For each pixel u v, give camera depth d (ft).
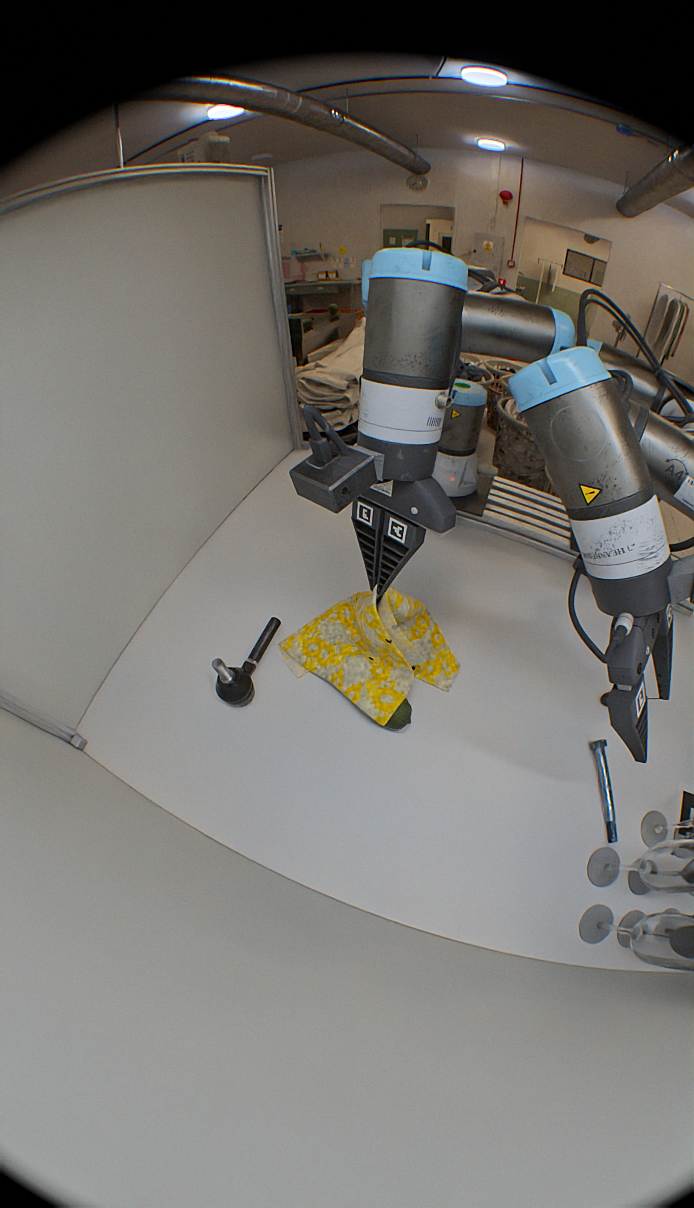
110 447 1.224
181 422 1.538
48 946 0.217
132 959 0.298
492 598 1.926
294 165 4.680
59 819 0.572
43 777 0.742
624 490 0.511
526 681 1.696
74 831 0.572
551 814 1.402
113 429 1.188
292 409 2.345
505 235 6.426
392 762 1.535
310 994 0.423
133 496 1.488
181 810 1.434
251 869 1.182
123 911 0.404
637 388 0.842
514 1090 0.224
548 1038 0.386
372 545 1.081
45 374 0.737
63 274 0.483
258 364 1.808
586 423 0.470
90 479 1.208
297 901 1.012
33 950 0.193
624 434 0.463
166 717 1.634
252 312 1.483
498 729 1.590
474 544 2.119
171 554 1.927
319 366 4.524
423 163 3.897
